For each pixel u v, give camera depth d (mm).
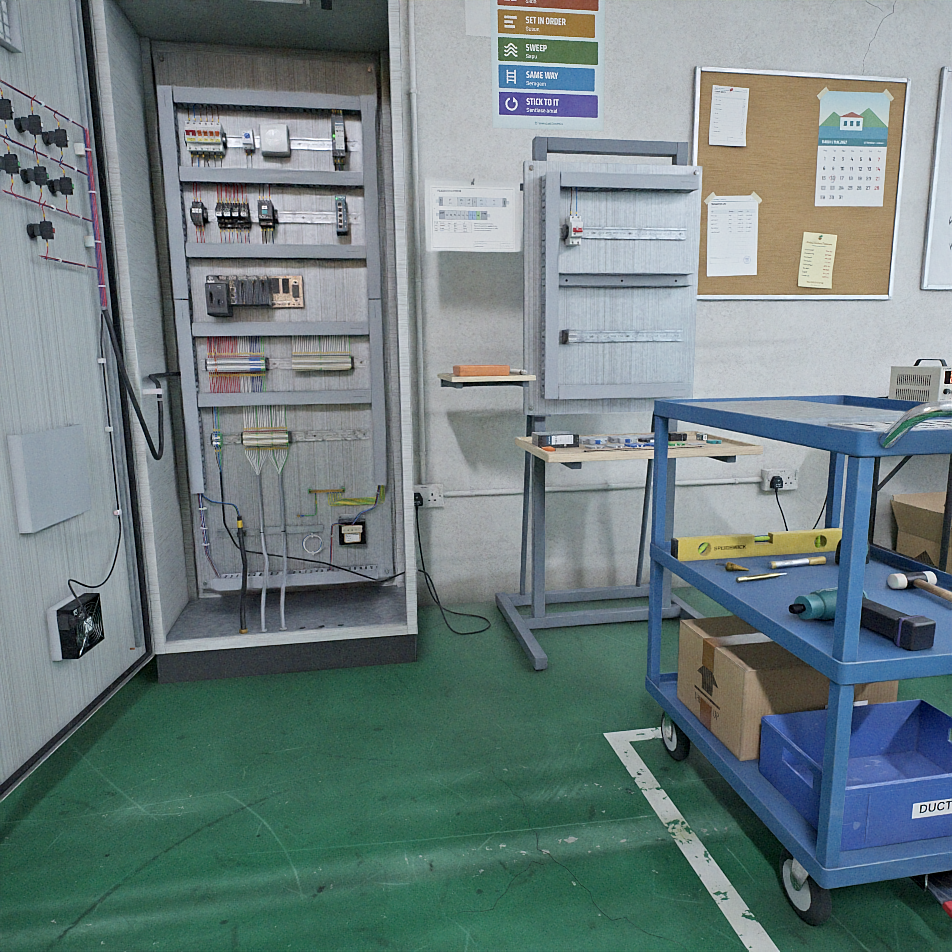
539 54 2538
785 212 2784
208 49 2337
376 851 1436
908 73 2786
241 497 2547
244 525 2566
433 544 2783
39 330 1615
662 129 2659
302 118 2369
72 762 1765
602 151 2293
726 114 2677
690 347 2433
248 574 2597
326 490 2572
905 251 2914
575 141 2273
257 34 2271
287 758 1770
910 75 2788
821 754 1438
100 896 1326
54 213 1678
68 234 1735
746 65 2672
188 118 2283
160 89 2229
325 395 2476
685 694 1678
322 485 2589
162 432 2111
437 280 2612
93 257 1848
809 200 2793
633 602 2827
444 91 2505
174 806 1588
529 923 1251
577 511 2862
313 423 2546
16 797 1627
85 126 1800
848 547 1035
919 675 1083
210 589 2641
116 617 1943
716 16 2622
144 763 1756
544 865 1391
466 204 2234
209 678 2202
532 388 2362
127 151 2094
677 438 2342
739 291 2808
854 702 1483
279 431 2493
